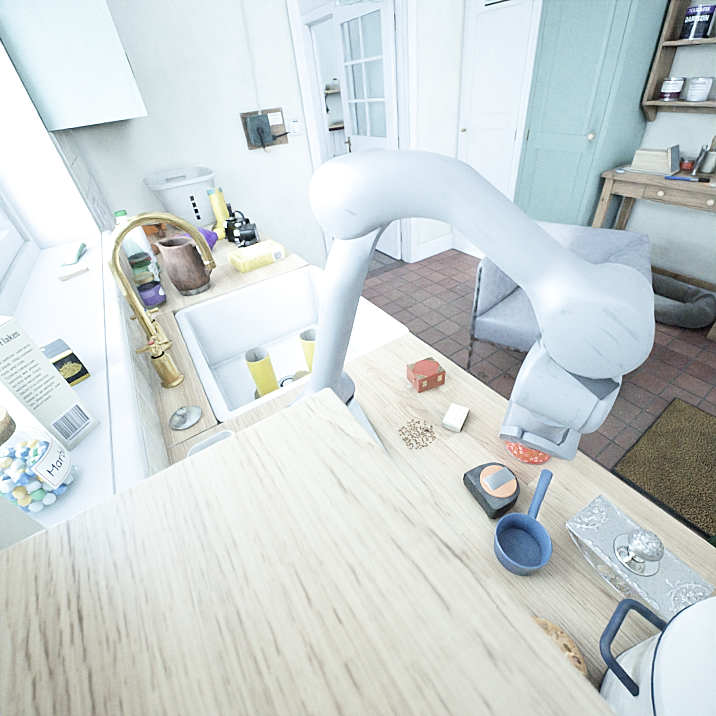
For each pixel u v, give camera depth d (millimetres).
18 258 924
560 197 2450
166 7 1616
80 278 878
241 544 151
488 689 107
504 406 675
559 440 400
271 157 2217
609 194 2251
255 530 156
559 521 494
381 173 254
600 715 99
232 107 1970
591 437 1626
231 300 1186
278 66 1993
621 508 498
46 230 1103
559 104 2203
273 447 192
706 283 2309
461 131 2848
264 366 856
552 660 111
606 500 477
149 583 141
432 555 141
